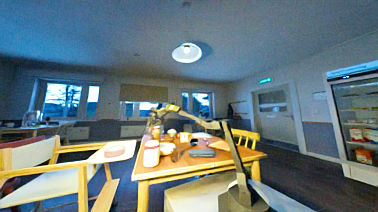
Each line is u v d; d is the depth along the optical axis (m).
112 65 2.494
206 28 1.408
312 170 1.445
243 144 2.680
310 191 1.050
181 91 3.772
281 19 1.270
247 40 1.633
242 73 2.953
